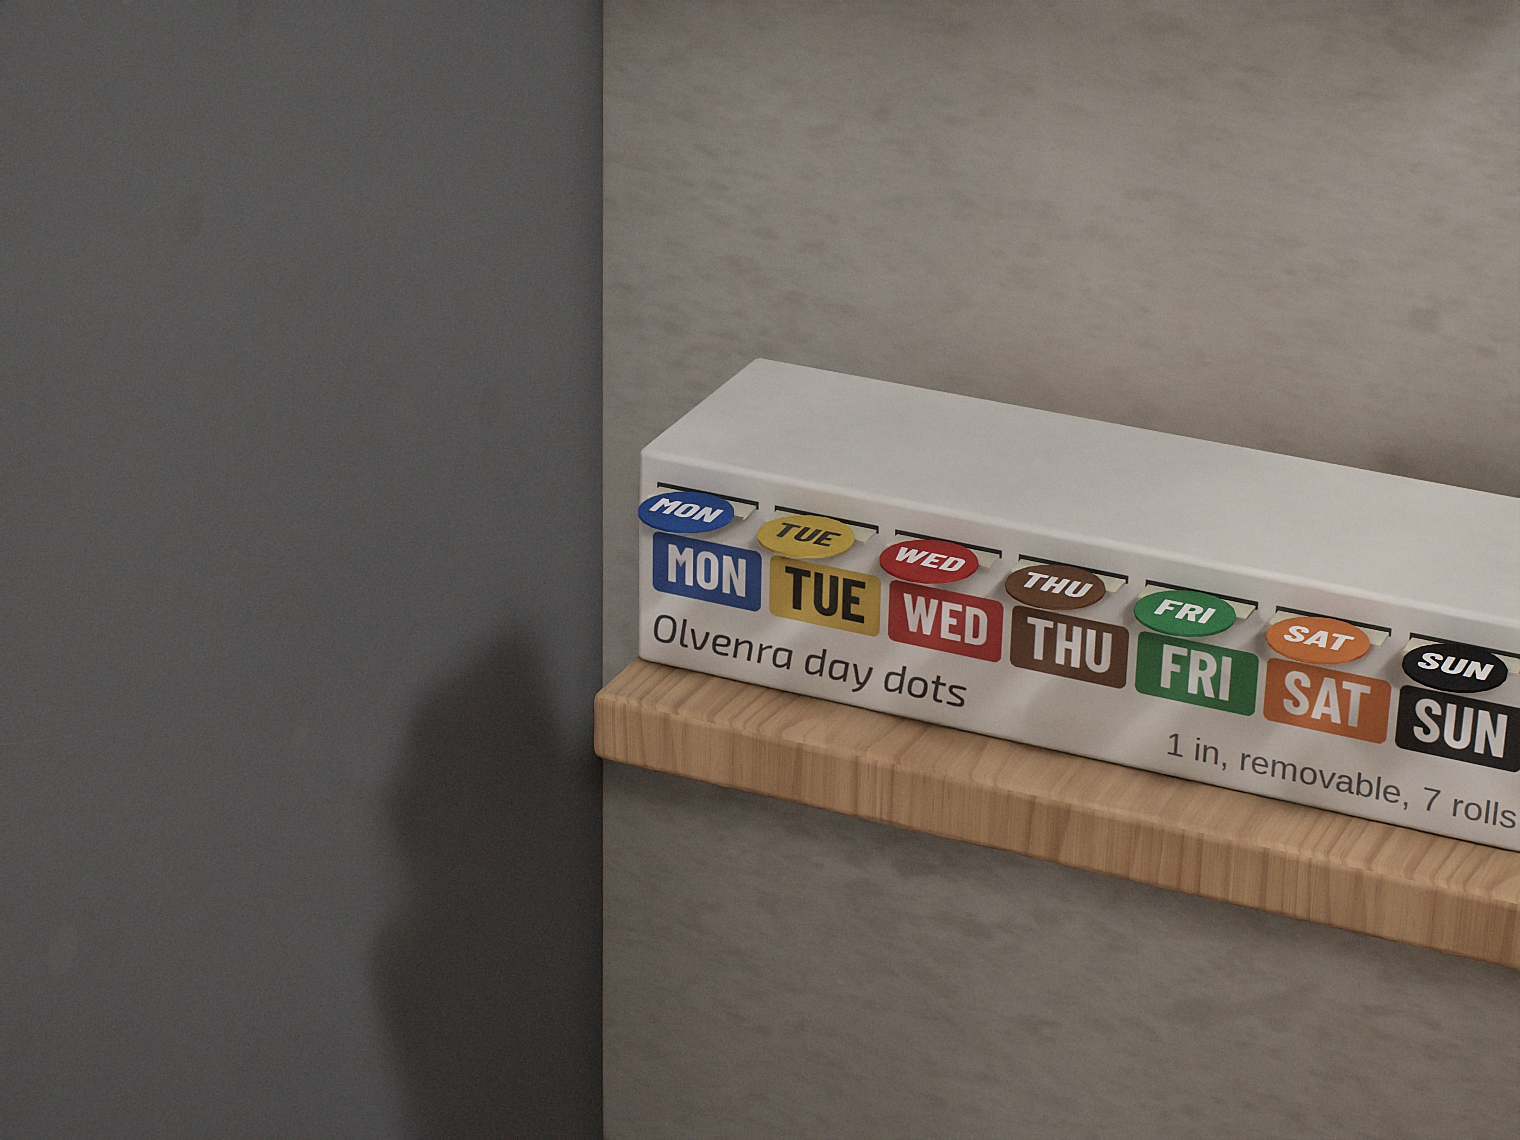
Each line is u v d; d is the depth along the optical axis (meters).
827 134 1.133
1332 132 1.065
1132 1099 1.221
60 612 0.929
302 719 1.056
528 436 1.156
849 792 0.964
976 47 1.101
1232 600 0.922
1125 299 1.112
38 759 0.932
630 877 1.272
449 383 1.100
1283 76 1.065
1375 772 0.924
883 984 1.245
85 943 0.970
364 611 1.078
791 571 0.973
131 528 0.952
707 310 1.174
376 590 1.082
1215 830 0.925
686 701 0.983
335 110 1.007
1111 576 0.934
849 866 1.233
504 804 1.191
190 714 0.997
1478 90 1.042
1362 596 0.907
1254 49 1.065
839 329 1.157
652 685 0.991
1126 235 1.104
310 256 1.010
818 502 0.961
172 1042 1.022
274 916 1.063
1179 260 1.100
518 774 1.196
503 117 1.099
